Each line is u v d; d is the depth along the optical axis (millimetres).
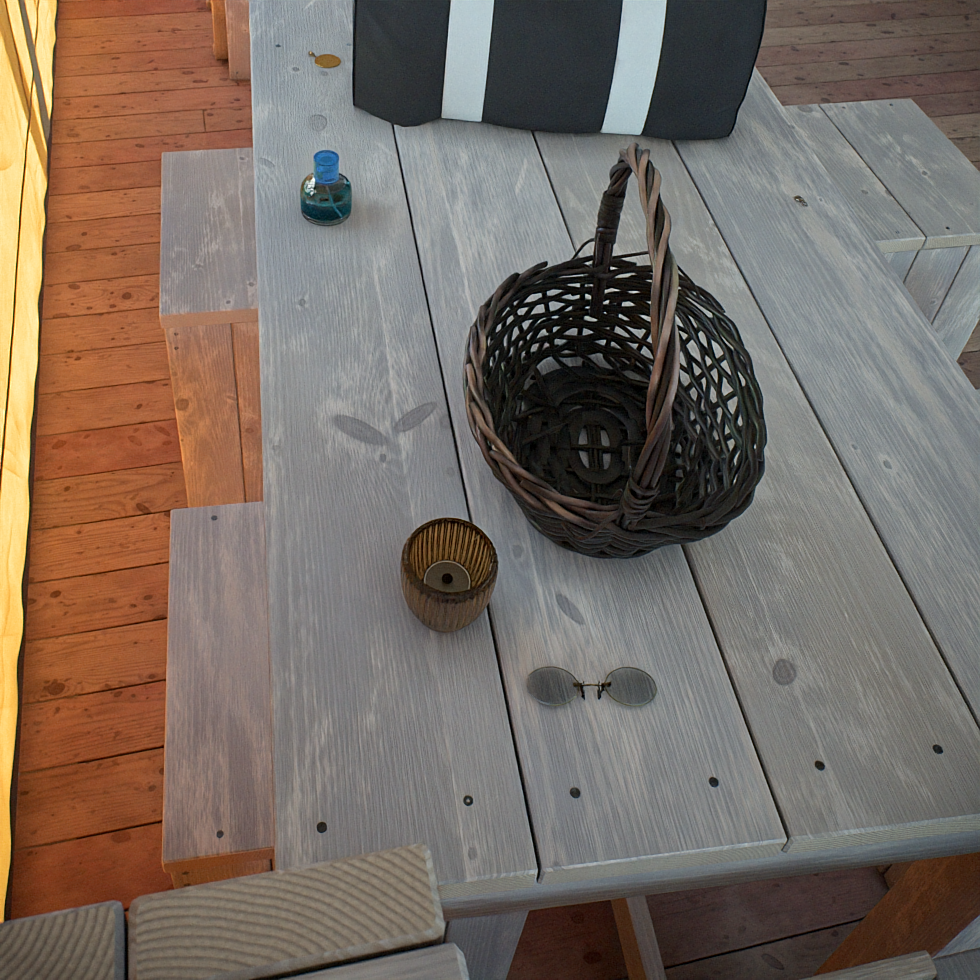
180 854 1037
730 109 1345
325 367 1057
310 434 994
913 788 780
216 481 1855
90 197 2940
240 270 1660
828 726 811
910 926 1181
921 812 767
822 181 1332
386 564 895
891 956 1099
